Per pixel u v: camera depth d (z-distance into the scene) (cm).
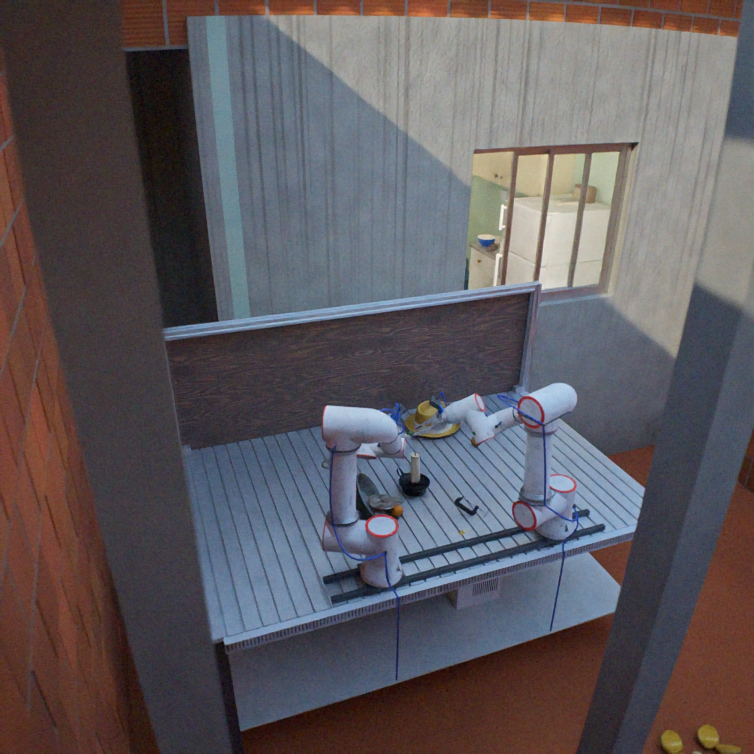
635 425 450.4
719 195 132.2
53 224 81.7
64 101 76.1
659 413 453.6
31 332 199.1
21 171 77.7
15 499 143.9
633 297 399.3
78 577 208.0
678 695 285.0
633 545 176.0
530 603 304.1
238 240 301.3
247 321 290.4
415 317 323.8
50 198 80.2
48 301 85.4
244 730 271.7
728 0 336.4
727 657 302.4
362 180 309.2
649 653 178.6
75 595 197.5
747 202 126.0
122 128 79.7
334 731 272.0
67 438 237.0
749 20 116.4
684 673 295.5
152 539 106.9
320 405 326.8
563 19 311.8
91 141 79.1
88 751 164.9
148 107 363.0
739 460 153.8
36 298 218.9
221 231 296.9
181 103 319.2
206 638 120.2
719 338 138.5
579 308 388.5
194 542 110.0
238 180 289.9
